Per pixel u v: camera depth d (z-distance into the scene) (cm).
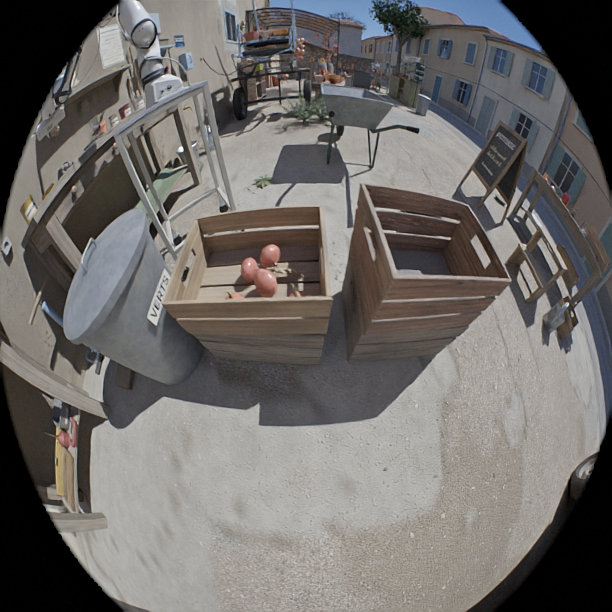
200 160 190.5
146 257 43.8
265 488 58.6
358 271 64.2
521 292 102.5
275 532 49.9
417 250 76.0
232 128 250.6
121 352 40.6
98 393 65.4
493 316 92.4
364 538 48.1
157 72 34.6
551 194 91.9
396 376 79.3
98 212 78.5
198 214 133.5
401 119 315.8
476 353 81.9
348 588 35.9
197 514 49.4
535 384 66.7
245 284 68.3
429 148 229.4
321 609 30.5
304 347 67.4
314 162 168.1
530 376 70.1
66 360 52.3
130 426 62.0
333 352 84.9
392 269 38.5
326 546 47.3
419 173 173.2
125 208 108.3
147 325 46.7
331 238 117.1
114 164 83.2
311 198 137.4
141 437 60.8
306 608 30.9
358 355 75.8
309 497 57.6
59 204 26.3
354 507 55.0
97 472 42.8
